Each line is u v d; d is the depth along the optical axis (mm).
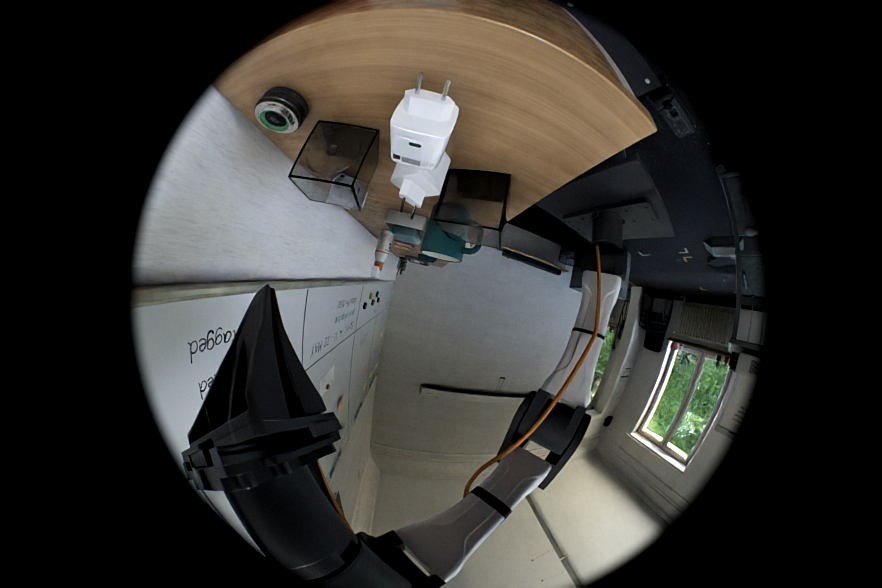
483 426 2186
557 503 1454
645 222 211
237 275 173
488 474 2136
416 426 2061
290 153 177
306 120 116
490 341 2086
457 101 102
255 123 90
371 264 938
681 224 673
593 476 1850
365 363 1202
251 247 191
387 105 111
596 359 187
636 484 1221
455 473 2087
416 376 2007
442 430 2112
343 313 659
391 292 1768
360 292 822
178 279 66
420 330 1972
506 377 2157
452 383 2069
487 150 159
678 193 492
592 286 234
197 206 72
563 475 2036
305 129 131
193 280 91
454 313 2005
